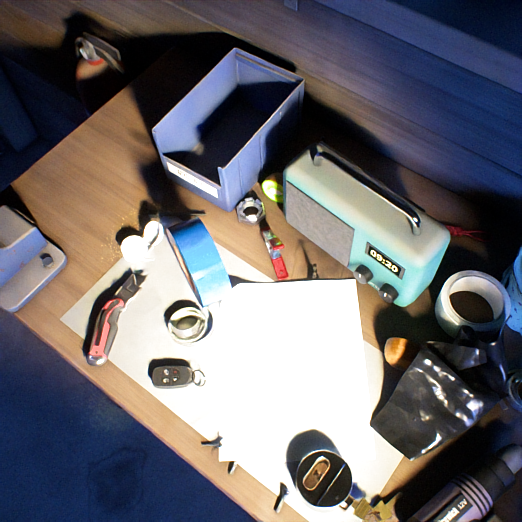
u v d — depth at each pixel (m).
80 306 0.947
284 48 1.048
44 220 1.035
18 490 1.656
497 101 0.844
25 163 2.250
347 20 0.912
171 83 1.191
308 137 1.106
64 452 1.703
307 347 0.897
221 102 1.102
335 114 1.089
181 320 0.927
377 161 1.071
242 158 0.953
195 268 0.836
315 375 0.874
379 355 0.886
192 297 0.947
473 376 0.826
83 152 1.109
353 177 0.823
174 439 0.837
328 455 0.784
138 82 1.196
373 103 1.010
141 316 0.934
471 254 0.968
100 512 1.619
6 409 1.773
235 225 1.014
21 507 1.633
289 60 1.068
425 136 0.984
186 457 0.825
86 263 0.988
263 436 0.832
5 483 1.667
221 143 1.102
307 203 0.884
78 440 1.719
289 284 0.949
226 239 1.001
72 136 1.130
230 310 0.932
